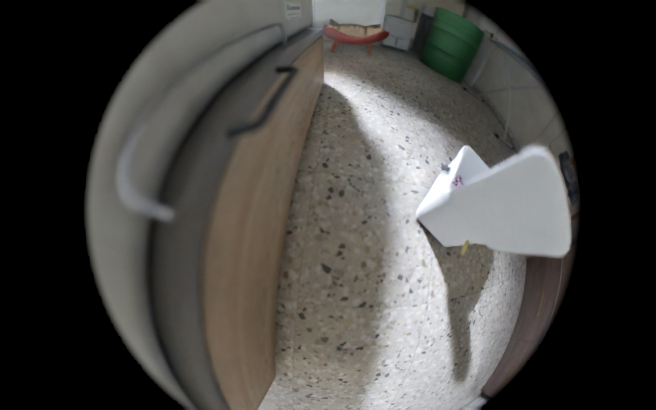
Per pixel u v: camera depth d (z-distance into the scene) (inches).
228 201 6.66
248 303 8.49
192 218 4.16
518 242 4.84
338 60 31.83
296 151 17.38
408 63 35.10
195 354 2.42
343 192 18.53
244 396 3.66
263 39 5.60
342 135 21.27
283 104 10.91
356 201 18.20
